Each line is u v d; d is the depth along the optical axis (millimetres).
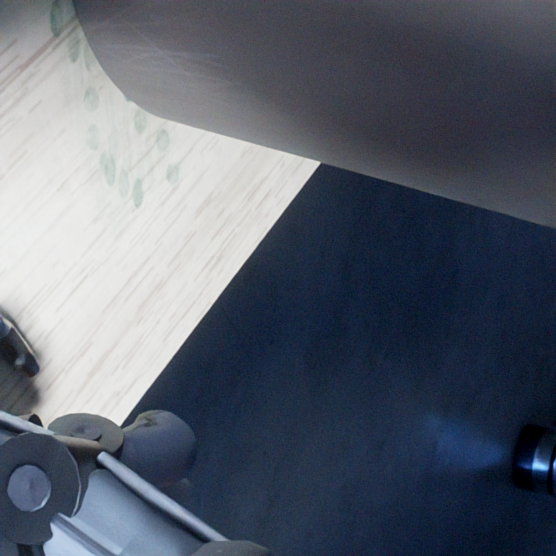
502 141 396
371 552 3142
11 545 194
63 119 485
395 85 407
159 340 561
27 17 460
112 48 479
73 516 178
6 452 182
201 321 2337
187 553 175
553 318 4059
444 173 427
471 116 396
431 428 3345
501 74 381
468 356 3488
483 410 3652
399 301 3053
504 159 401
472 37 382
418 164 431
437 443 3396
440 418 3387
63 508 178
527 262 3772
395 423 3144
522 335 3835
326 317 2750
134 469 220
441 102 400
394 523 3235
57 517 178
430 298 3207
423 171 434
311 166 651
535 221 437
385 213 2915
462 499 3619
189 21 445
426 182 443
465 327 3437
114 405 540
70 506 178
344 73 417
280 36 424
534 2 367
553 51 368
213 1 434
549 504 4331
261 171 611
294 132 458
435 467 3410
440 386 3352
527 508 4134
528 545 4204
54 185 486
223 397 2443
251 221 610
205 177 572
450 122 403
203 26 442
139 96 500
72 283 504
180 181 556
